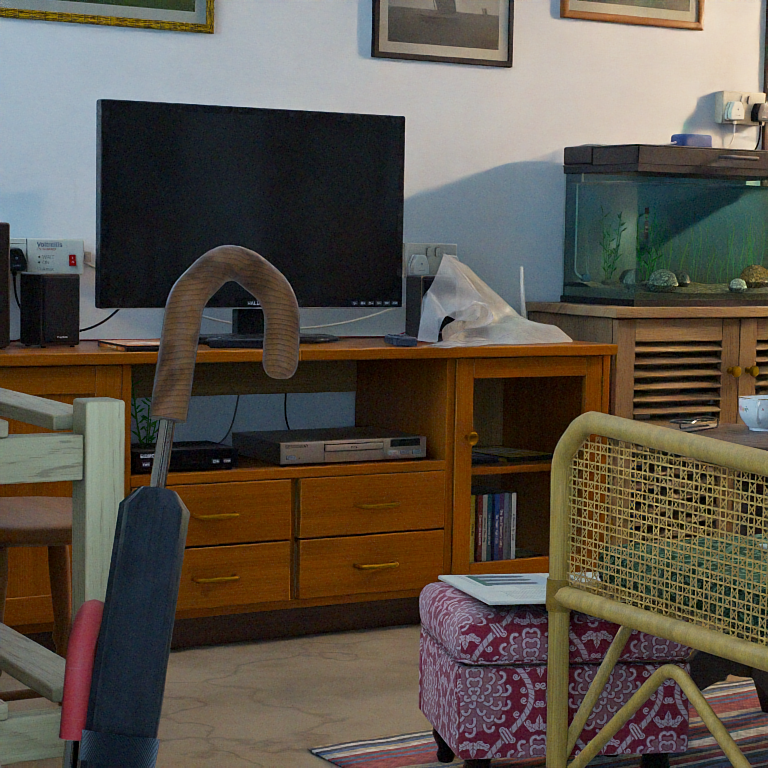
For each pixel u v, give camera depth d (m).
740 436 3.172
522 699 2.759
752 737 3.196
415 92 4.501
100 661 1.147
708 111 4.964
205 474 3.764
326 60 4.371
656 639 2.783
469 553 4.101
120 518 1.168
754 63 5.032
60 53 4.040
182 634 3.827
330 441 3.932
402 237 4.215
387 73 4.457
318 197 4.098
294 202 4.069
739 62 5.005
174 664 3.682
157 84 4.160
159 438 1.177
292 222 4.070
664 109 4.889
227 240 3.994
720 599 2.268
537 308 4.630
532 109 4.677
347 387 4.375
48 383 3.575
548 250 4.736
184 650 3.808
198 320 1.189
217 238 3.982
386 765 2.984
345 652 3.817
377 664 3.714
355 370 4.383
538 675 2.761
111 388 3.642
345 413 4.471
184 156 3.928
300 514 3.879
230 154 3.982
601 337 4.430
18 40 3.991
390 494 3.985
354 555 3.951
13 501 2.777
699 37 4.929
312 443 3.910
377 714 3.323
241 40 4.256
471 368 4.065
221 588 3.797
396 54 4.448
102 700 1.133
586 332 4.482
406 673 3.642
